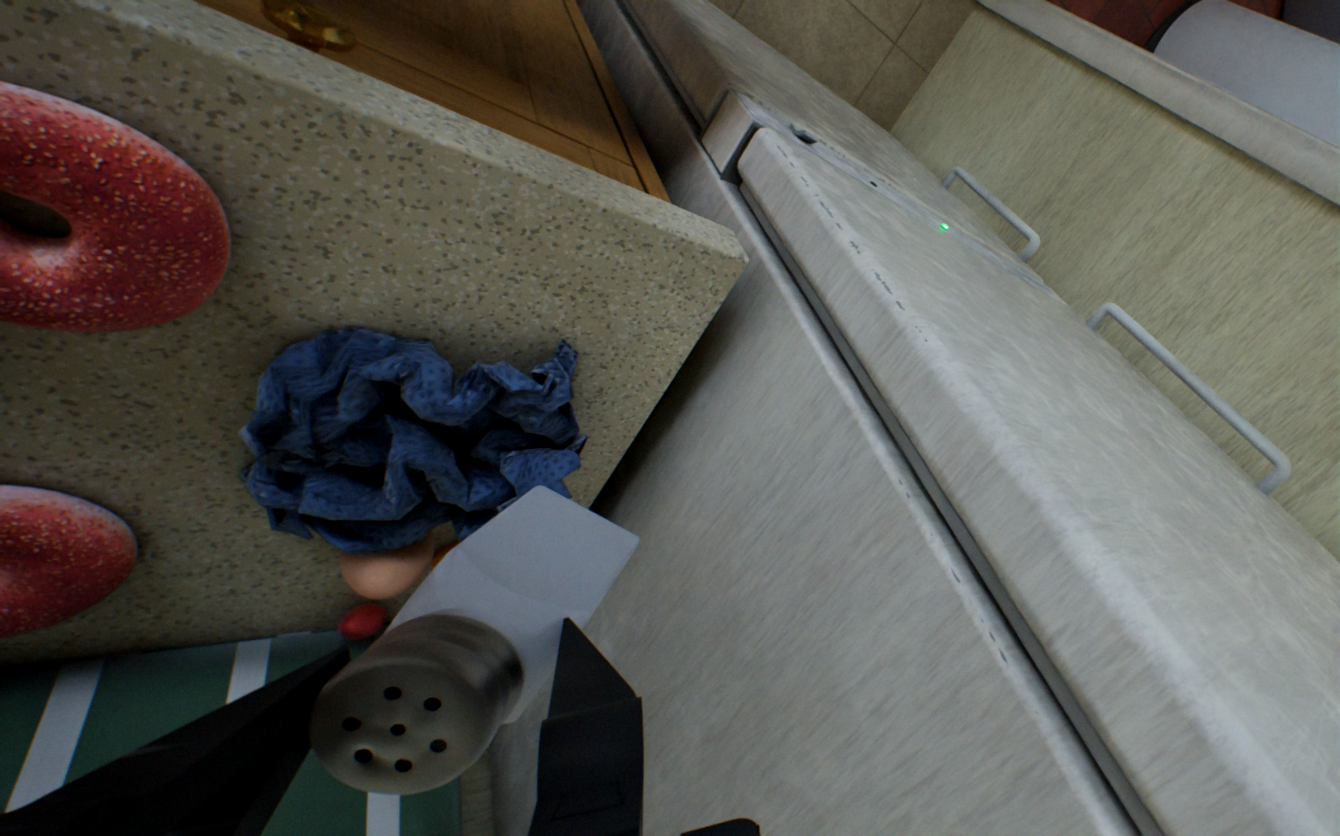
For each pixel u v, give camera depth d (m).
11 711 0.312
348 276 0.286
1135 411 0.566
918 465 0.324
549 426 0.358
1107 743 0.228
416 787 0.152
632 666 0.438
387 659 0.146
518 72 0.498
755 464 0.395
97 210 0.213
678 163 0.568
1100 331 0.974
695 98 0.578
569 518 0.226
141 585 0.332
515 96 0.452
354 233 0.276
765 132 0.485
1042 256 1.075
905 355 0.332
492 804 0.574
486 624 0.166
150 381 0.274
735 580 0.383
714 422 0.437
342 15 0.380
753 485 0.392
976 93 1.265
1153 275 0.938
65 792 0.111
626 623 0.456
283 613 0.389
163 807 0.114
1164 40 1.627
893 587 0.302
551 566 0.198
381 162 0.264
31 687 0.321
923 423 0.313
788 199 0.438
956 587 0.280
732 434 0.419
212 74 0.222
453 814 0.385
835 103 1.021
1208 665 0.228
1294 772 0.205
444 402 0.312
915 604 0.292
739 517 0.394
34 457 0.270
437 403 0.308
